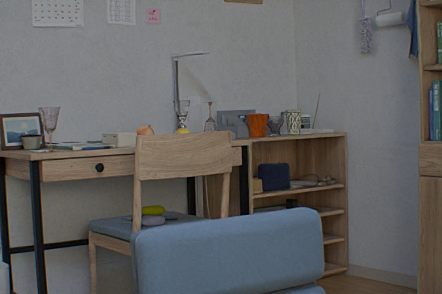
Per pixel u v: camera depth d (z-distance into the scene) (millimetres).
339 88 3652
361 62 3511
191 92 3545
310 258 1567
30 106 3074
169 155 2554
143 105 3395
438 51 2853
